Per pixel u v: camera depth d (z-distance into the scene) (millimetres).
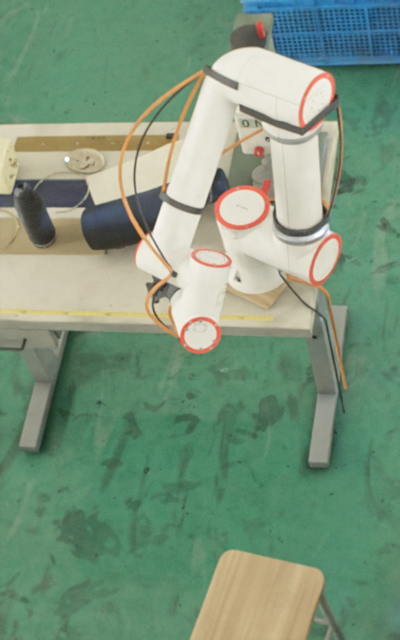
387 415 3655
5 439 3842
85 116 4508
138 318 3044
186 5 4729
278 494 3583
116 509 3648
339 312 3819
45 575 3574
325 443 3592
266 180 3097
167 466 3695
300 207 2704
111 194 3265
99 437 3788
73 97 4570
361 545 3454
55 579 3561
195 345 2670
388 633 3303
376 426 3643
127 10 4773
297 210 2711
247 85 2523
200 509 3601
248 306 3007
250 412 3742
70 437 3806
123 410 3824
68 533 3633
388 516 3485
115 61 4632
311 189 2679
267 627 2888
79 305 3096
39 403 3835
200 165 2618
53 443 3805
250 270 2959
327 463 3565
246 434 3705
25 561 3608
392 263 3935
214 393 3799
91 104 4535
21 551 3628
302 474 3603
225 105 2589
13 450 3816
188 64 4557
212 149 2613
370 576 3400
